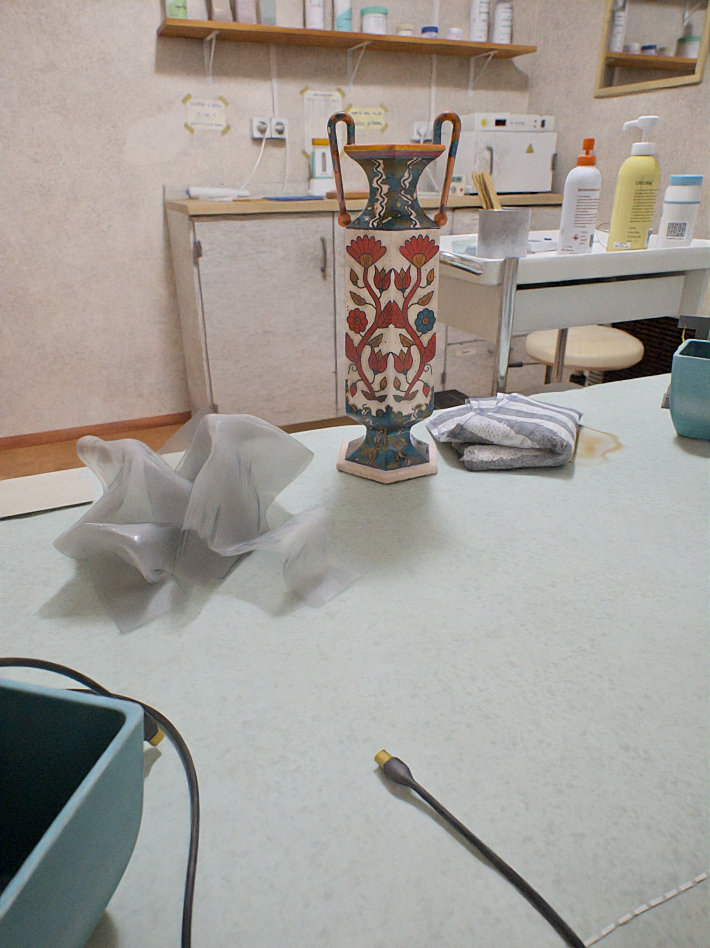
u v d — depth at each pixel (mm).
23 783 249
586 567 463
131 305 2404
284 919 243
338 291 2234
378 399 561
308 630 398
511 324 883
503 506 543
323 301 2227
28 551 482
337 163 512
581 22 2382
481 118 2298
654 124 936
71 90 2077
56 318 2320
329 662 372
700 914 248
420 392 568
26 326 2292
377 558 473
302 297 2191
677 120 2097
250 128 2326
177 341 2523
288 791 295
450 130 2445
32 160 2109
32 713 233
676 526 514
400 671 368
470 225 2336
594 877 257
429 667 368
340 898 250
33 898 173
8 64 1989
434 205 2230
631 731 324
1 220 2139
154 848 269
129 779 219
